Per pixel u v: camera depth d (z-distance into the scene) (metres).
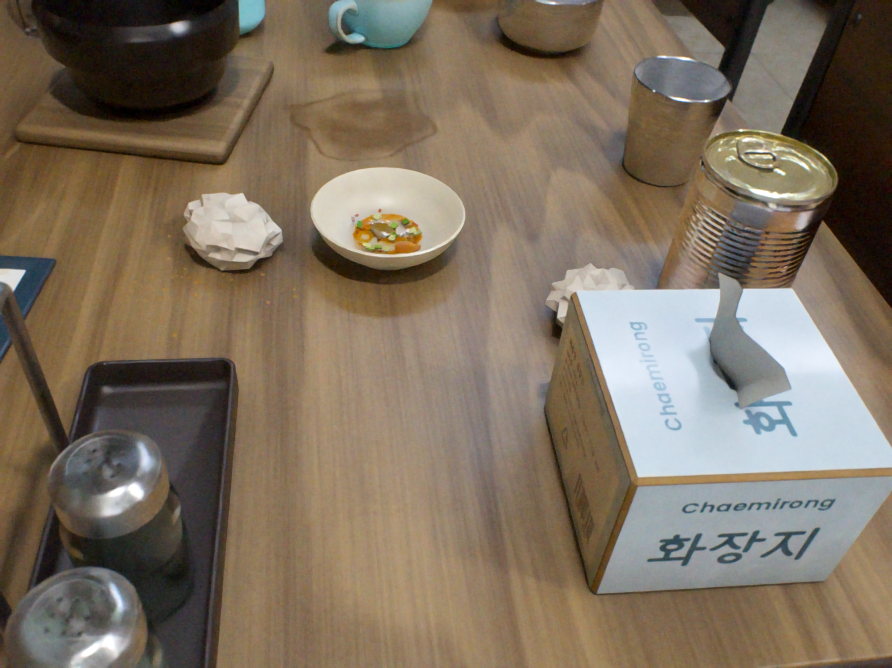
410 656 0.350
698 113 0.583
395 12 0.730
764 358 0.336
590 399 0.371
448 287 0.528
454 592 0.373
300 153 0.630
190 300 0.501
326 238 0.512
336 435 0.433
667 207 0.614
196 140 0.606
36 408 0.431
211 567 0.349
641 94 0.593
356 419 0.442
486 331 0.500
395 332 0.494
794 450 0.336
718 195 0.443
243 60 0.704
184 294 0.504
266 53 0.748
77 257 0.522
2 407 0.430
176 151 0.603
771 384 0.335
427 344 0.488
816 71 0.713
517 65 0.769
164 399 0.437
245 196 0.584
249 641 0.349
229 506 0.397
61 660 0.249
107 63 0.567
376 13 0.729
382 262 0.507
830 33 0.694
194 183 0.590
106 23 0.660
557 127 0.689
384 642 0.353
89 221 0.549
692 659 0.358
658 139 0.604
